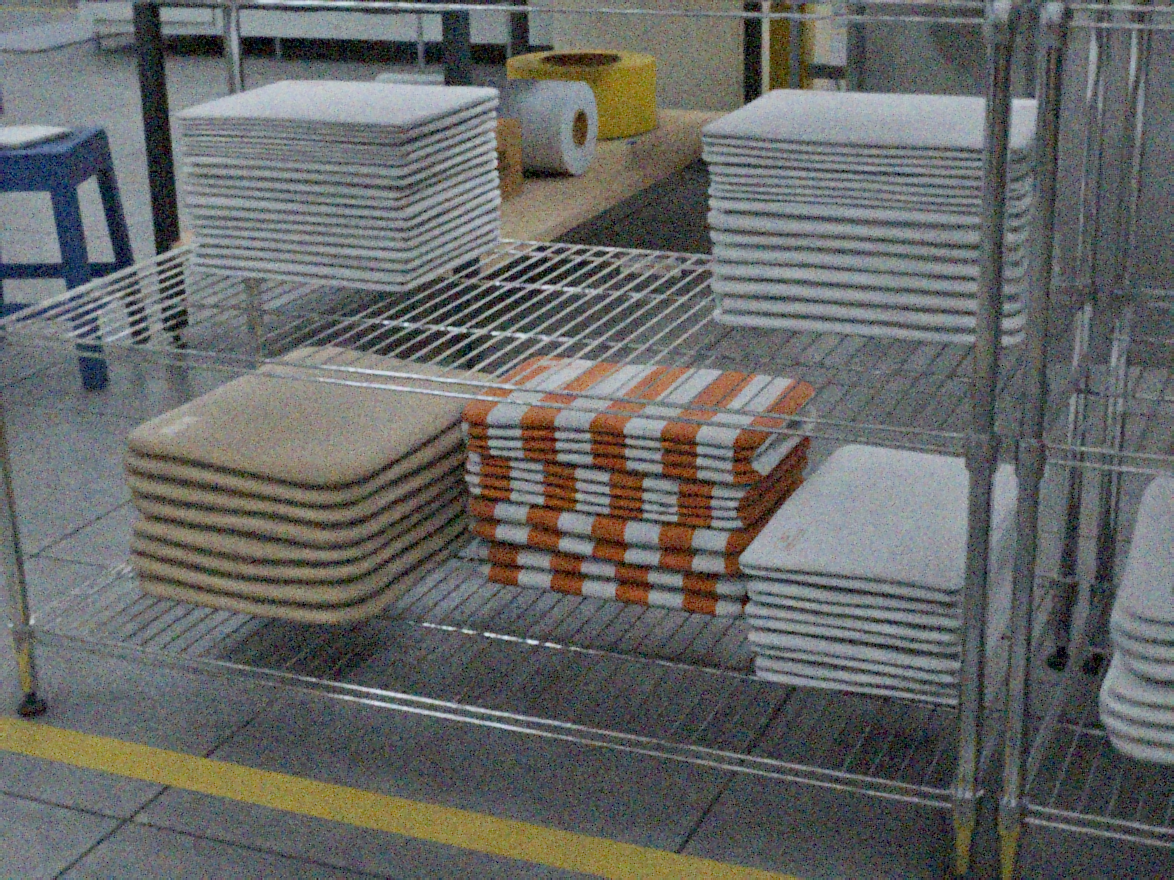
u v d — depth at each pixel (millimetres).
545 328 4006
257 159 2369
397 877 2033
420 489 2438
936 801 2154
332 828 2130
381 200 2323
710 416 2317
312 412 2446
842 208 2073
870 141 2038
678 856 2058
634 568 2360
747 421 2300
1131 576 2001
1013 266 2044
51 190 3603
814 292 2115
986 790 2174
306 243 2389
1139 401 3466
